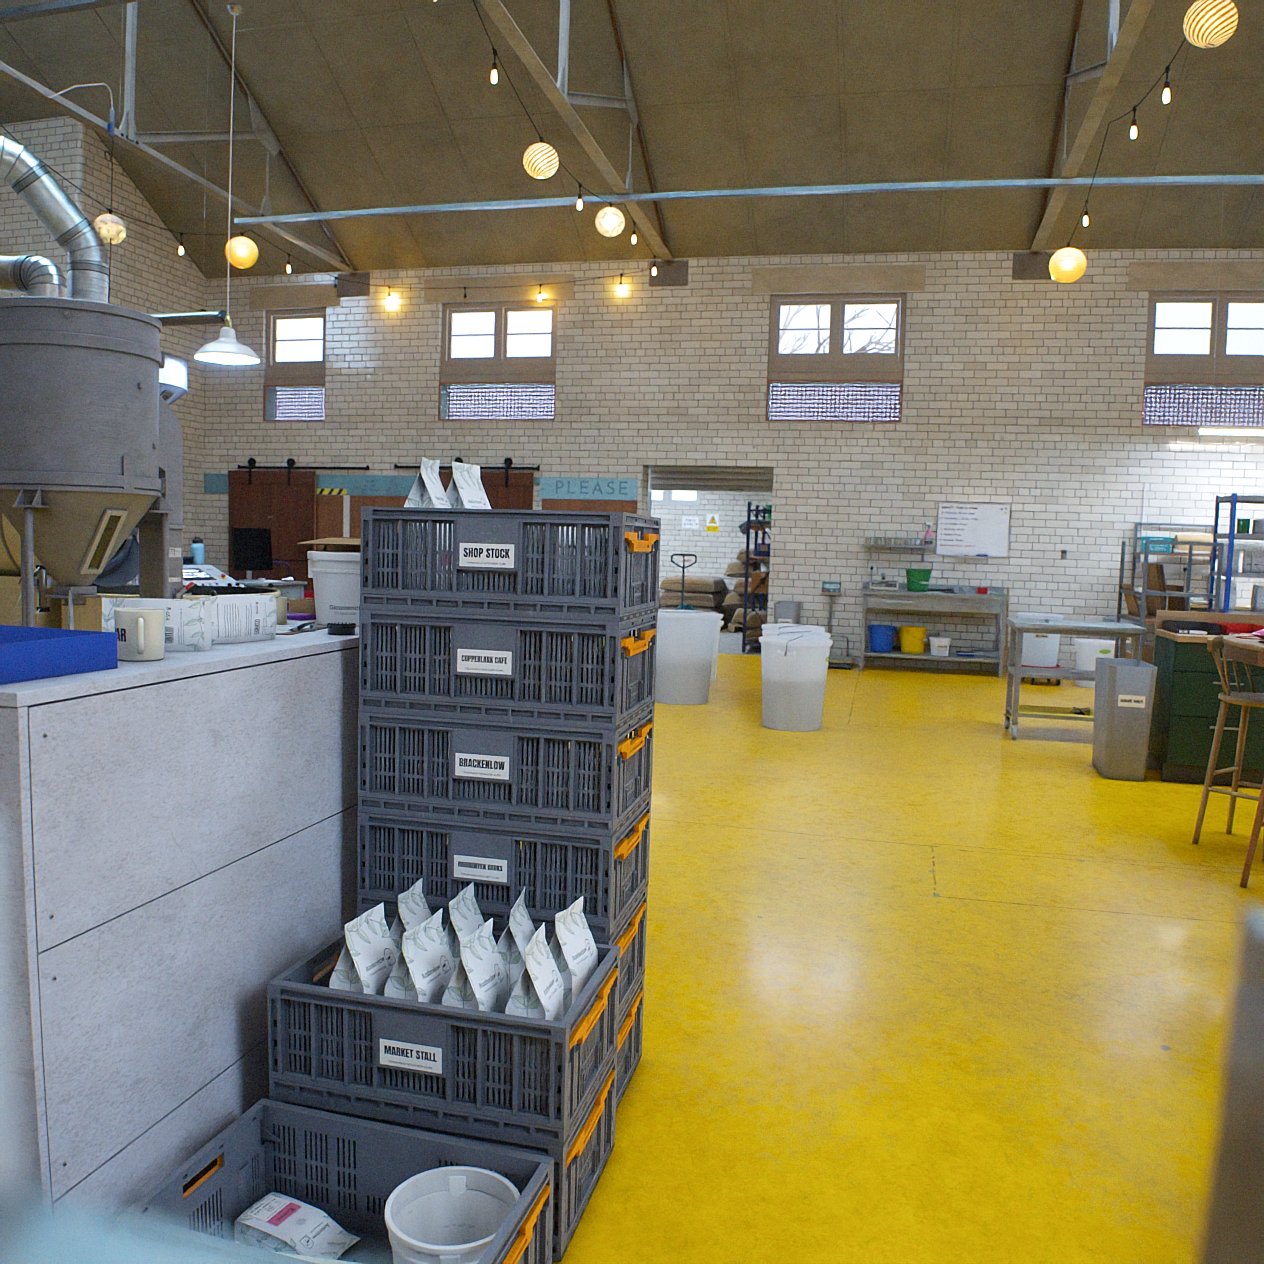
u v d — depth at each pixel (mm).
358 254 13110
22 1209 86
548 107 10680
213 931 1961
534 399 13243
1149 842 4863
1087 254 11340
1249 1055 208
